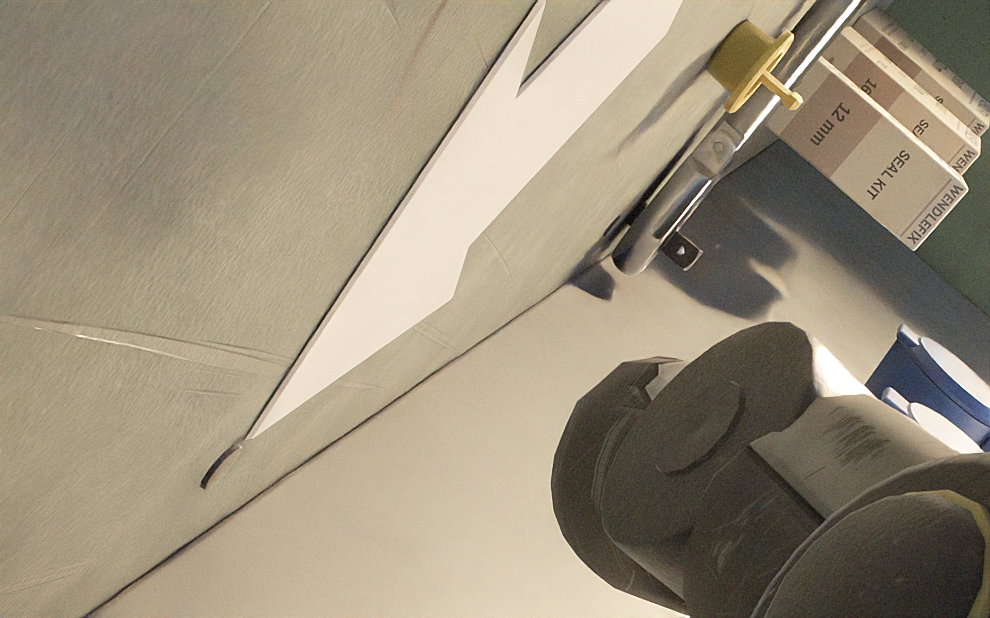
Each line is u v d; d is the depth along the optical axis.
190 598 0.278
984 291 1.292
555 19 0.237
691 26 0.364
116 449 0.200
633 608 0.396
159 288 0.168
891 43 0.909
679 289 0.655
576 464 0.153
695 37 0.384
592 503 0.150
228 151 0.155
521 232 0.374
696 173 0.565
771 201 0.954
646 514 0.133
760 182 0.979
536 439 0.435
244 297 0.201
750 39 0.438
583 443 0.153
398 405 0.393
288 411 0.277
